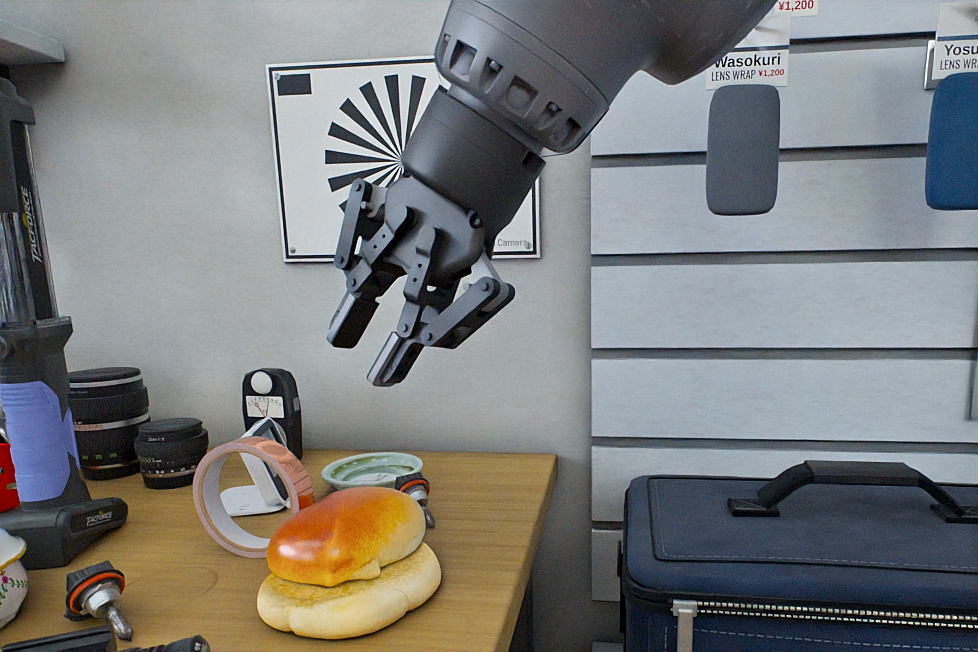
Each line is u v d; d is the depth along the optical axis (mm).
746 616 421
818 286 639
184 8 685
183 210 729
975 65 529
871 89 600
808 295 642
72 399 631
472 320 369
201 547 496
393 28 664
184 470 631
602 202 648
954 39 527
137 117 714
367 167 688
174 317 755
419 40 663
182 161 718
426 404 739
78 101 719
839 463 518
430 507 570
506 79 317
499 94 321
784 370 659
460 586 430
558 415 723
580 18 307
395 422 748
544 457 711
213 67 694
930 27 584
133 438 662
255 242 726
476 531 518
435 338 369
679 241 647
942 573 421
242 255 731
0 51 668
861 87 600
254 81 691
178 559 477
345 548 397
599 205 649
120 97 712
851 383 653
